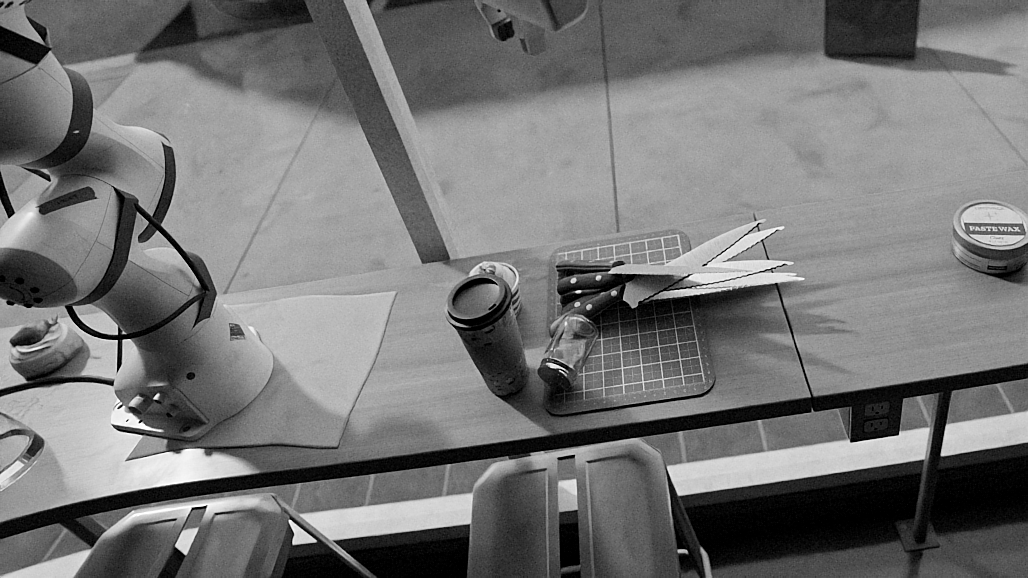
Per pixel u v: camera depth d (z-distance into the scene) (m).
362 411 0.963
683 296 1.022
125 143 0.841
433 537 1.726
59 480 0.946
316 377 1.020
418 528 1.706
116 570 1.161
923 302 0.969
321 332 1.090
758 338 0.962
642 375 0.938
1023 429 1.676
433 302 1.106
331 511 1.772
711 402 0.895
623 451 1.192
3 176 3.795
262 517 1.187
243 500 1.217
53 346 1.098
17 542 1.924
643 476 1.155
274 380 1.027
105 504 0.921
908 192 1.144
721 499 1.701
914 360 0.900
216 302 0.970
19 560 1.885
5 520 0.919
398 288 1.143
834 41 3.442
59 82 0.762
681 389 0.913
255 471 0.910
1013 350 0.888
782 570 1.693
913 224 1.087
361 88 1.027
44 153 0.757
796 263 1.058
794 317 0.981
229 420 0.980
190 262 0.904
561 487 1.739
